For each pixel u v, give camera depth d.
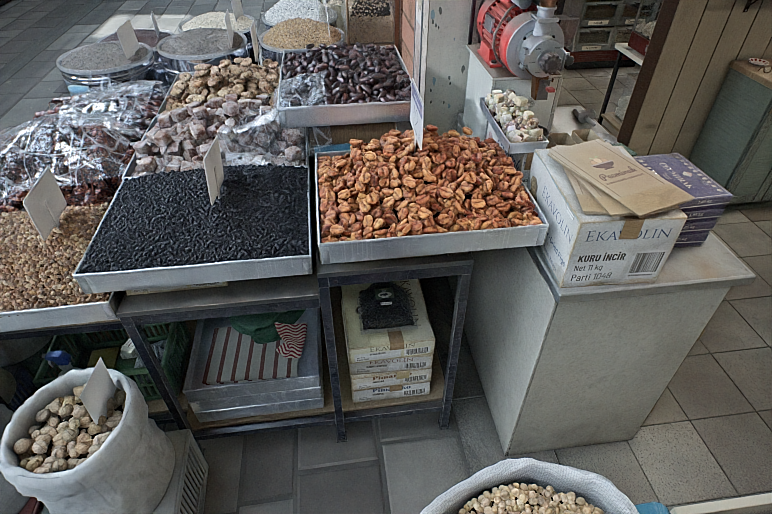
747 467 1.839
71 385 1.405
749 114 2.694
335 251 1.219
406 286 1.855
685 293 1.362
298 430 1.955
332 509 1.722
